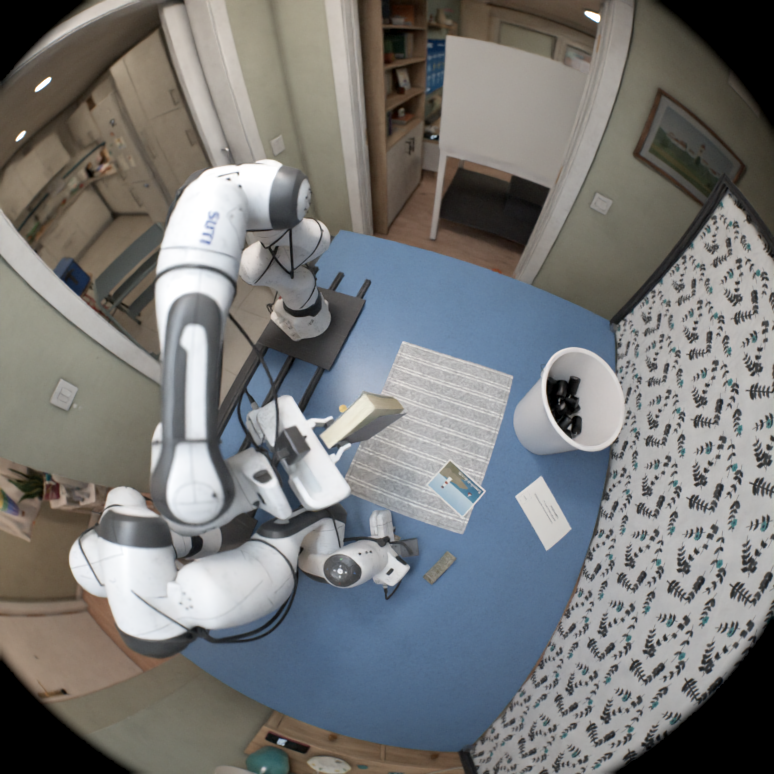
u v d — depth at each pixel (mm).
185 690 513
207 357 262
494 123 1149
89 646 642
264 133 995
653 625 239
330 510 545
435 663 557
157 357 1777
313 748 341
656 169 557
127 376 881
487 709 435
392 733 415
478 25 1918
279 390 938
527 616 595
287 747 329
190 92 630
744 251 235
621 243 962
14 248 286
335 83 857
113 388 825
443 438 848
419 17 969
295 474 422
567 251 1188
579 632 454
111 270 1359
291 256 538
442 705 470
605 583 499
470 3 1544
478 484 784
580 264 1206
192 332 253
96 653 635
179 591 225
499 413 868
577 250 1149
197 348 256
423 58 1310
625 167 660
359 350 984
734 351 307
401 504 776
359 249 1181
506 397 888
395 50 1195
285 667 557
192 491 242
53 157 1446
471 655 558
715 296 383
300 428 468
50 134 1125
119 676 595
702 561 218
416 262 1136
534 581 645
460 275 1101
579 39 1316
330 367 935
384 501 782
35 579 612
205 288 274
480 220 1984
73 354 618
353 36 644
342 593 676
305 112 1048
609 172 728
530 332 985
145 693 409
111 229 2933
